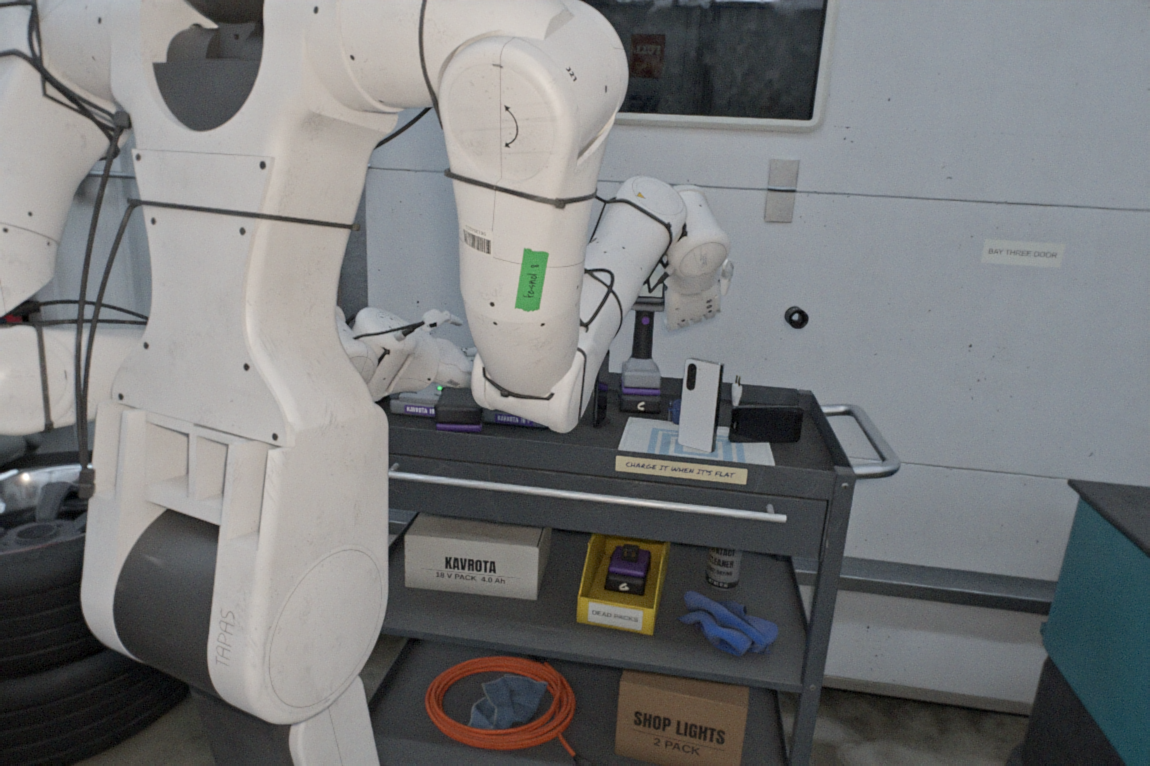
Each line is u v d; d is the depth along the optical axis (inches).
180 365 22.51
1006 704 74.11
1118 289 62.73
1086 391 65.25
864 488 70.57
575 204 19.87
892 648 74.42
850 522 71.66
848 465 45.98
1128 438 65.73
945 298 65.02
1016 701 74.06
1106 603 49.99
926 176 62.72
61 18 23.23
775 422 52.29
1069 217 61.88
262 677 21.46
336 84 19.85
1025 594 69.28
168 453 24.40
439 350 39.59
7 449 71.05
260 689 21.50
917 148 62.27
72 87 24.81
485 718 60.38
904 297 65.52
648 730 56.88
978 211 62.81
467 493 48.42
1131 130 59.58
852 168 63.44
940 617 72.78
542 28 17.70
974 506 69.41
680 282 37.42
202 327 21.93
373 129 22.07
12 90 23.37
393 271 72.11
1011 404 66.50
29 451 77.51
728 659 51.05
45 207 24.20
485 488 46.23
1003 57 59.62
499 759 57.22
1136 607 46.75
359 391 23.75
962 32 59.60
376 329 34.18
